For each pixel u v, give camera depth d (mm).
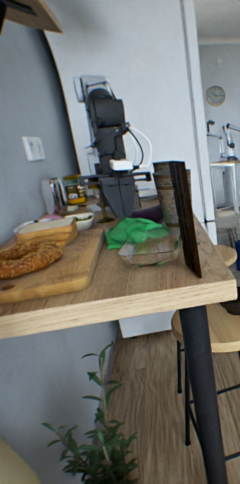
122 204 716
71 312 456
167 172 740
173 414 1471
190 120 1617
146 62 1463
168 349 1935
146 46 1436
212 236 1886
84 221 833
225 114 5139
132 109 1534
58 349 1111
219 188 5489
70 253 617
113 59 1427
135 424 1432
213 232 1878
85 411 1275
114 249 684
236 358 1809
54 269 539
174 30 1436
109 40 1395
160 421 1439
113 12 1365
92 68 1421
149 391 1618
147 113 1557
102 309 465
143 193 1374
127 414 1489
